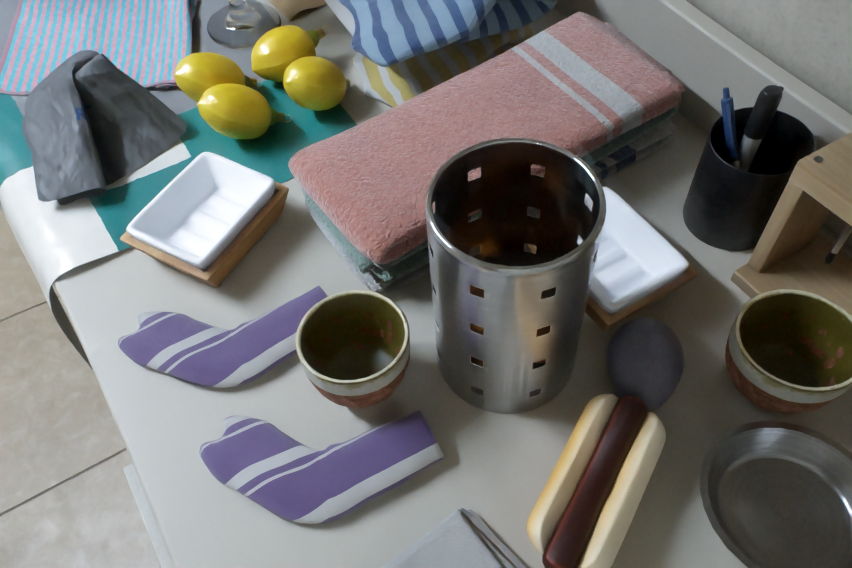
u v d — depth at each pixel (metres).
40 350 1.783
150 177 0.815
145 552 1.514
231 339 0.681
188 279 0.738
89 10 0.972
